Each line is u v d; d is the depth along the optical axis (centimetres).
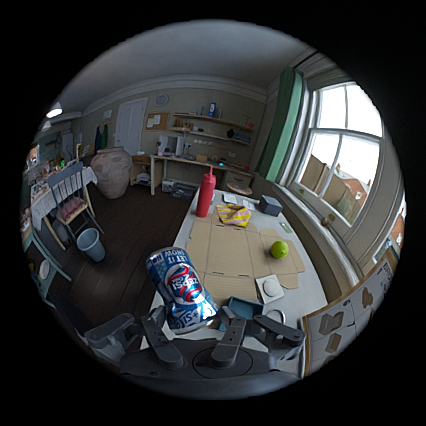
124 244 95.5
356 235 20.7
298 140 69.8
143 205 160.2
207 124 170.8
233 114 155.7
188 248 31.7
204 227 41.2
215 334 13.1
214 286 23.5
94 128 141.0
